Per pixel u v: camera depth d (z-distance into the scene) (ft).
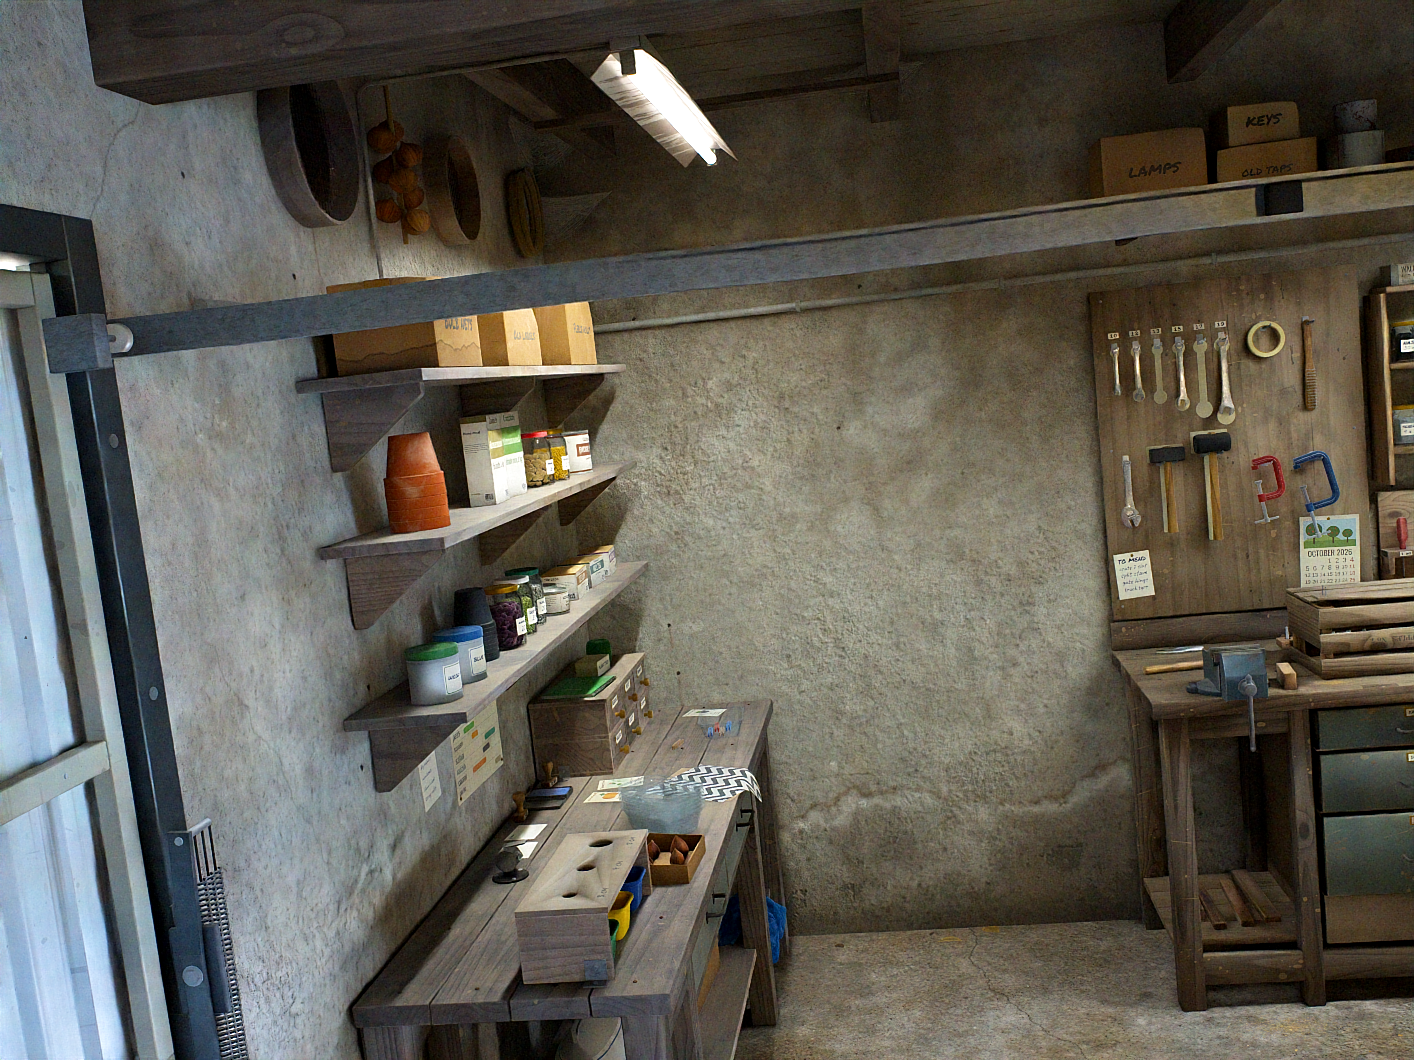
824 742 14.544
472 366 8.917
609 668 13.282
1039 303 13.684
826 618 14.371
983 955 13.894
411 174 9.429
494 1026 10.538
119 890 6.051
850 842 14.648
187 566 6.668
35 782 5.468
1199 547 13.679
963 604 14.167
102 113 6.287
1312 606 12.072
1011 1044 12.063
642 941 8.433
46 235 5.736
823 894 14.761
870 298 13.808
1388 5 12.926
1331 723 11.754
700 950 9.285
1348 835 11.856
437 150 10.699
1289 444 13.442
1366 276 13.258
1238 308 13.341
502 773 11.309
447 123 11.425
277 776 7.394
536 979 7.982
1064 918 14.454
